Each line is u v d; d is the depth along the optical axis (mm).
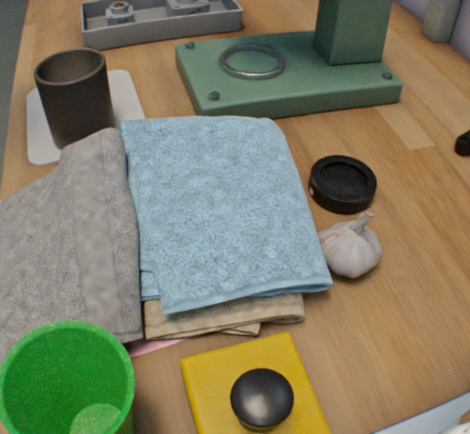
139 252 379
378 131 571
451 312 399
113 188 383
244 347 328
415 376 359
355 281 422
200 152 433
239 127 452
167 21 689
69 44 713
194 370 316
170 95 610
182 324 371
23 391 263
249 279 362
